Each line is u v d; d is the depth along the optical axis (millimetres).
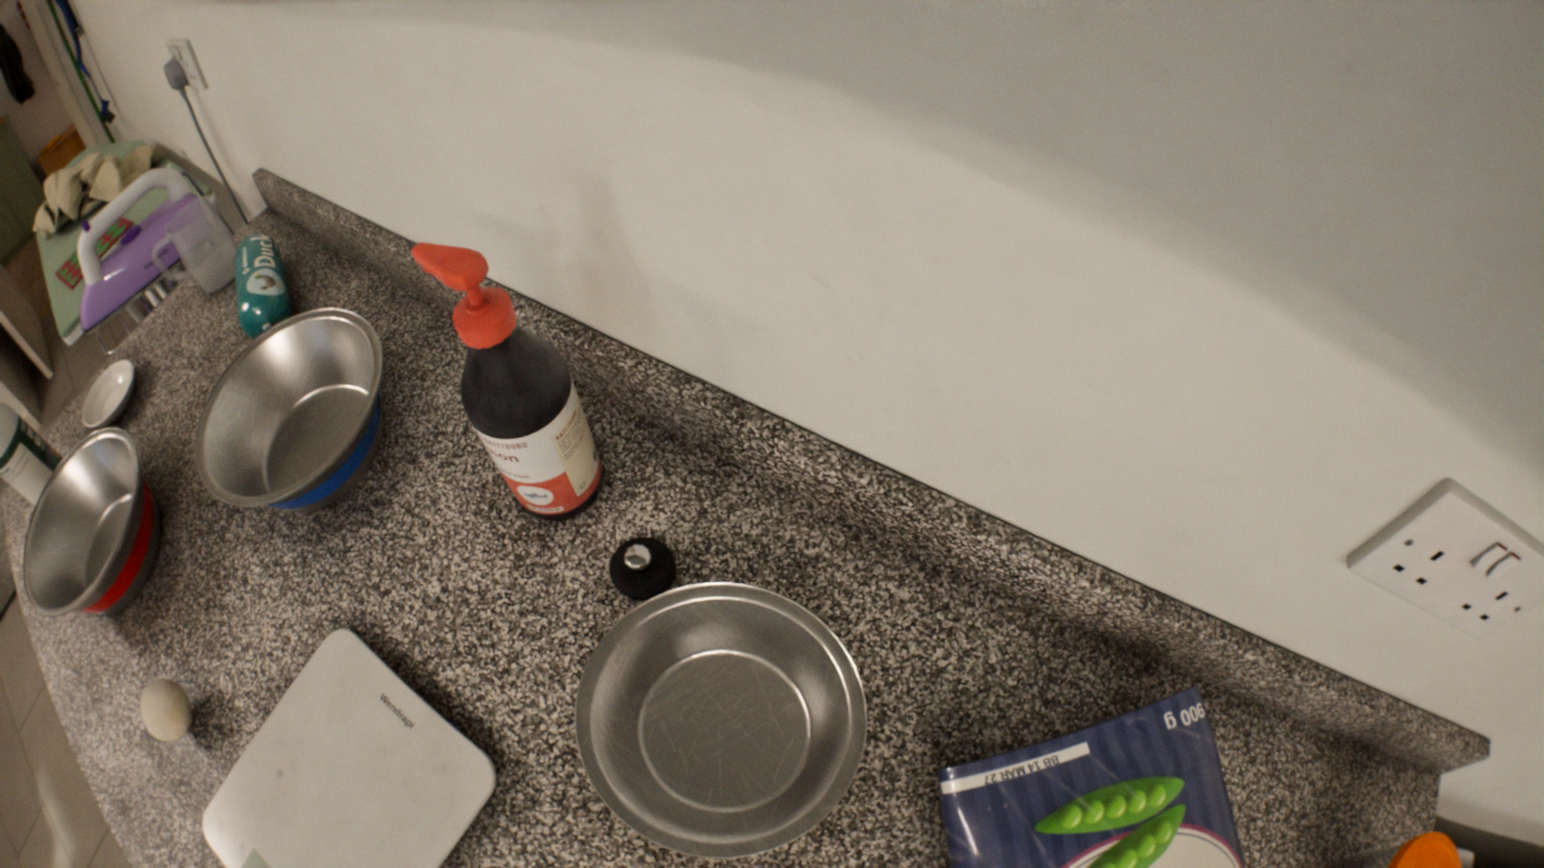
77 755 267
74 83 1641
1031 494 365
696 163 316
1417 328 165
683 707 376
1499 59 88
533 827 321
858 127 255
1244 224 191
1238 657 332
